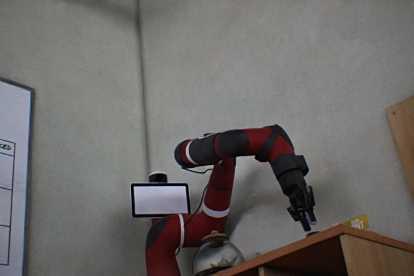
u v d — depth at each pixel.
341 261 1.770
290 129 2.327
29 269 2.264
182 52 3.014
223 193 2.250
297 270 1.806
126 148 2.910
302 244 1.612
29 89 2.614
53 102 2.706
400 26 2.076
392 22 2.106
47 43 2.838
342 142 2.125
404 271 1.680
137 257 2.664
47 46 2.829
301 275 1.829
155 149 2.958
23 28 2.770
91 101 2.879
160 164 2.893
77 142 2.705
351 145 2.092
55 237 2.407
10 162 2.391
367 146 2.042
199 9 3.006
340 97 2.187
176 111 2.914
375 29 2.153
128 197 2.781
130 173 2.857
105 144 2.822
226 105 2.649
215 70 2.775
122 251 2.619
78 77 2.886
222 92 2.694
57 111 2.700
